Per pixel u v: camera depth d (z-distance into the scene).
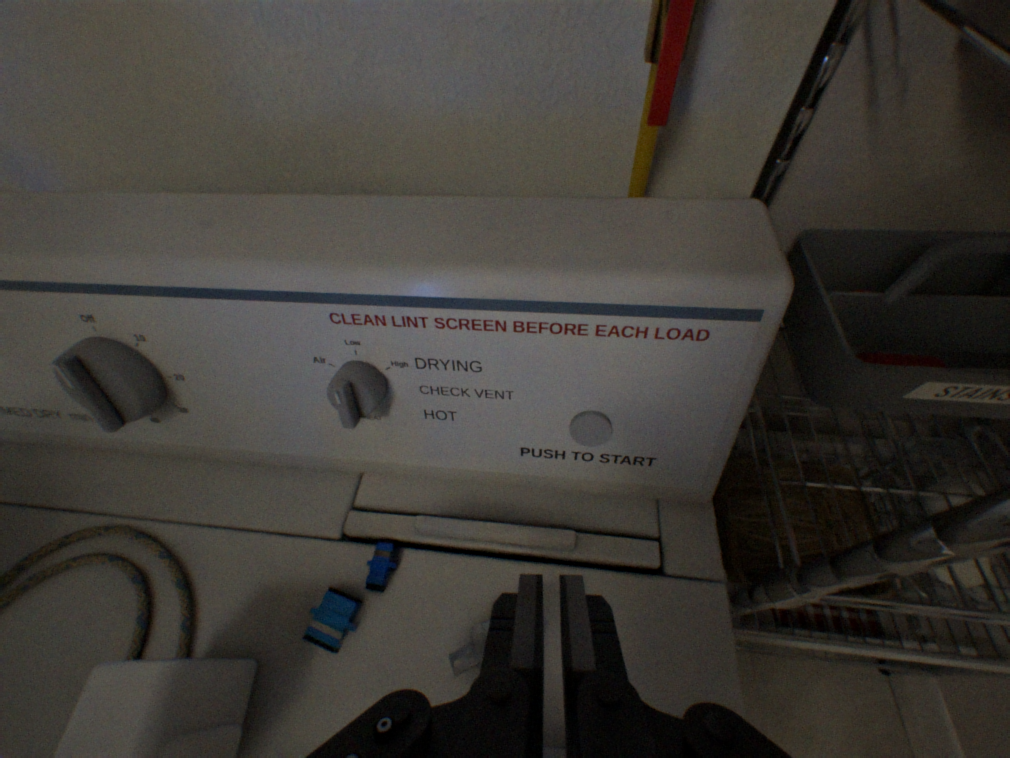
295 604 0.304
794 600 0.359
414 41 0.330
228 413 0.337
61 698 0.281
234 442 0.357
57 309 0.298
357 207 0.287
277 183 0.450
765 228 0.250
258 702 0.273
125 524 0.346
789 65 0.316
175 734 0.214
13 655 0.297
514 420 0.303
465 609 0.296
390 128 0.388
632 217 0.263
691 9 0.244
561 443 0.310
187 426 0.353
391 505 0.342
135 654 0.288
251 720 0.268
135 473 0.372
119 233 0.287
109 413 0.313
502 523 0.300
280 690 0.276
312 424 0.332
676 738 0.076
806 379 0.456
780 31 0.300
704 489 0.319
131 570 0.318
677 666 0.270
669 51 0.261
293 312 0.274
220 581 0.316
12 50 0.369
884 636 0.880
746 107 0.342
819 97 0.385
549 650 0.279
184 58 0.359
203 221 0.289
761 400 0.865
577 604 0.107
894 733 0.919
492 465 0.333
